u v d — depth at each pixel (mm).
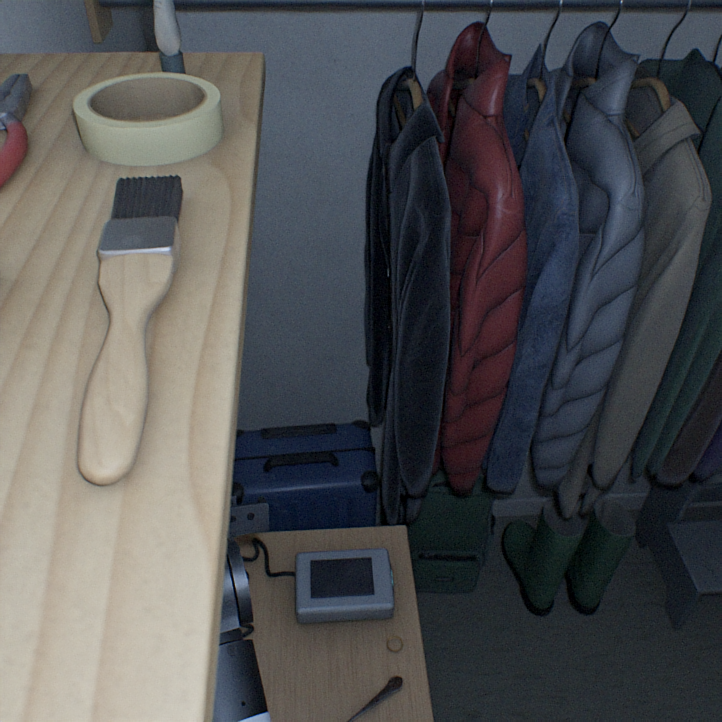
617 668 1885
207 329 330
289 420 1890
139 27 1184
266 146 1375
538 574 1888
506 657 1901
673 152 981
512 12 1245
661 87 1037
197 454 273
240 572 471
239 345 331
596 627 1971
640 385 1146
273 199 1452
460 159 1005
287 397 1832
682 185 953
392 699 930
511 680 1855
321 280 1595
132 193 397
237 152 469
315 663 964
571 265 976
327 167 1414
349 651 978
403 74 1087
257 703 446
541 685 1847
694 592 1853
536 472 1327
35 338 322
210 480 264
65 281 356
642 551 2159
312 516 1714
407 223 967
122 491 259
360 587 1004
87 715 200
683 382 1181
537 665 1886
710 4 972
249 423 1886
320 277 1590
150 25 1214
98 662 211
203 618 223
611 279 1000
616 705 1813
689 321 1142
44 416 286
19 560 237
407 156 967
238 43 1245
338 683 944
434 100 1207
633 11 1260
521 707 1804
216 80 564
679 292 1008
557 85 1095
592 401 1145
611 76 968
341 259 1562
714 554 1865
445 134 1090
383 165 1136
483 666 1881
